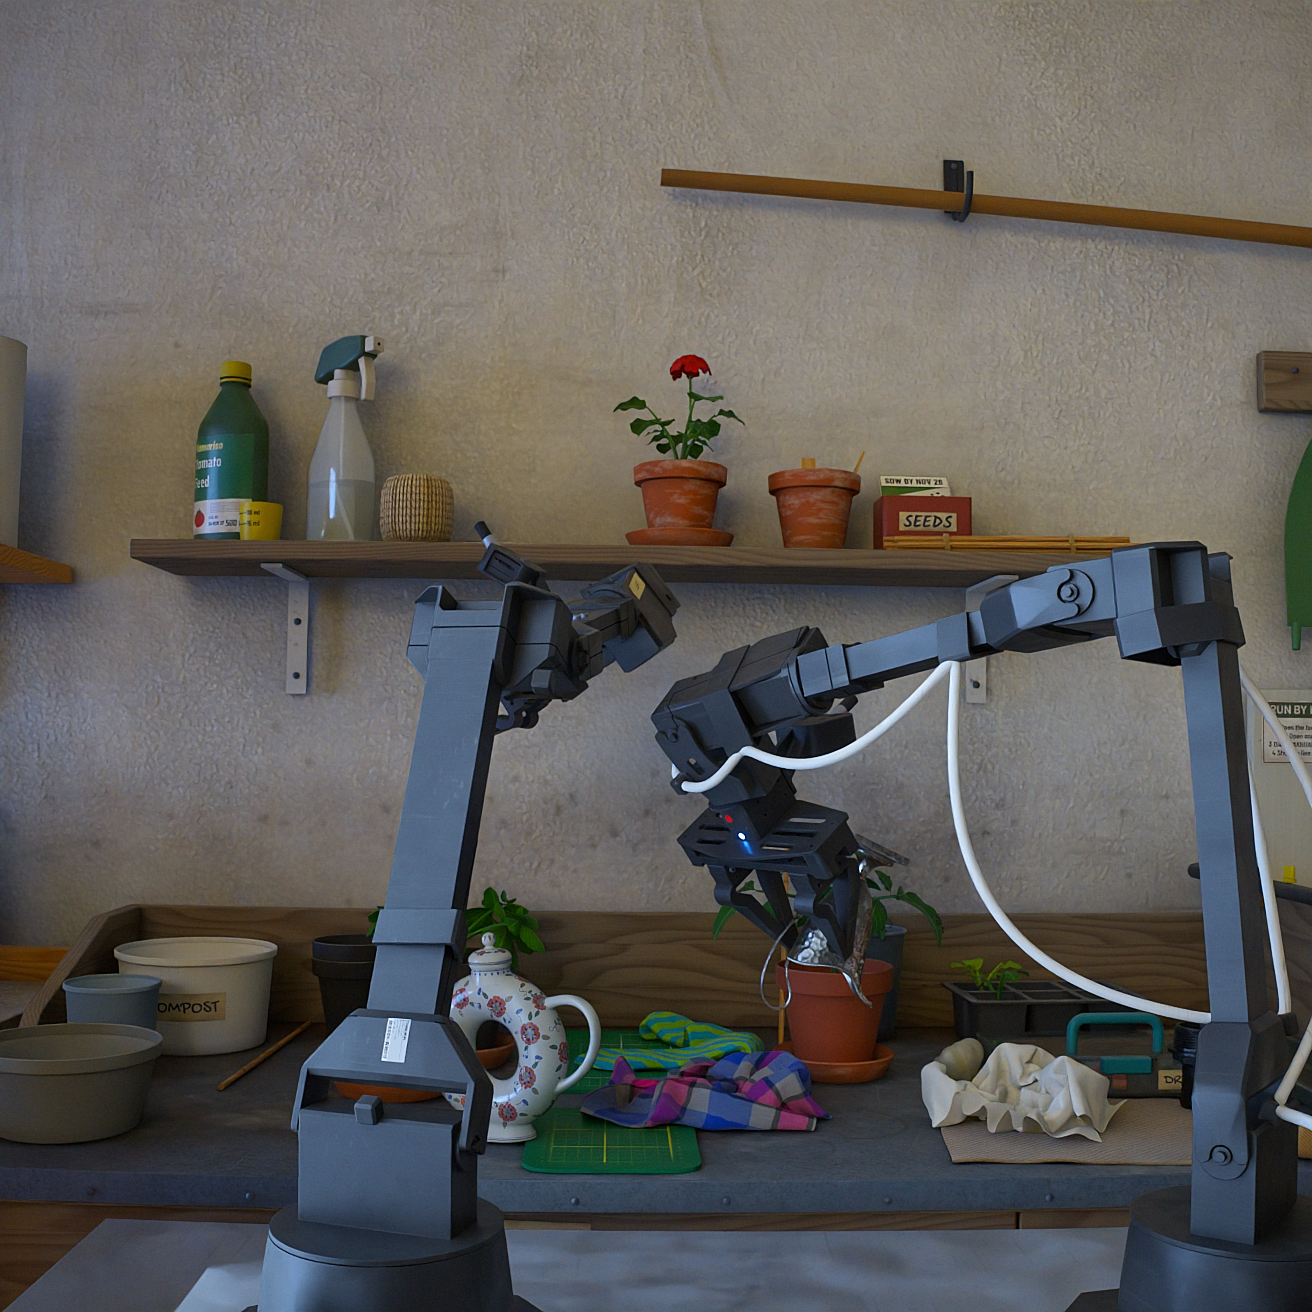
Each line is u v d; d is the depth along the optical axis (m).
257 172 1.662
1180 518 1.682
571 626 0.895
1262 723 1.650
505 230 1.669
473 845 0.823
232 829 1.624
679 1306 0.857
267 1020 1.577
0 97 1.656
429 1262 0.706
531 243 1.670
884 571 1.511
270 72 1.669
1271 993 1.497
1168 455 1.686
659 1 1.690
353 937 1.573
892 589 1.664
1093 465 1.681
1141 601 0.774
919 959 1.607
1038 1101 1.178
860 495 1.669
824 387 1.674
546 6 1.684
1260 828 0.834
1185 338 1.693
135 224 1.654
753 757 0.955
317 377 1.589
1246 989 0.758
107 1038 1.200
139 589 1.634
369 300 1.658
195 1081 1.296
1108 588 0.790
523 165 1.673
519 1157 1.083
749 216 1.682
